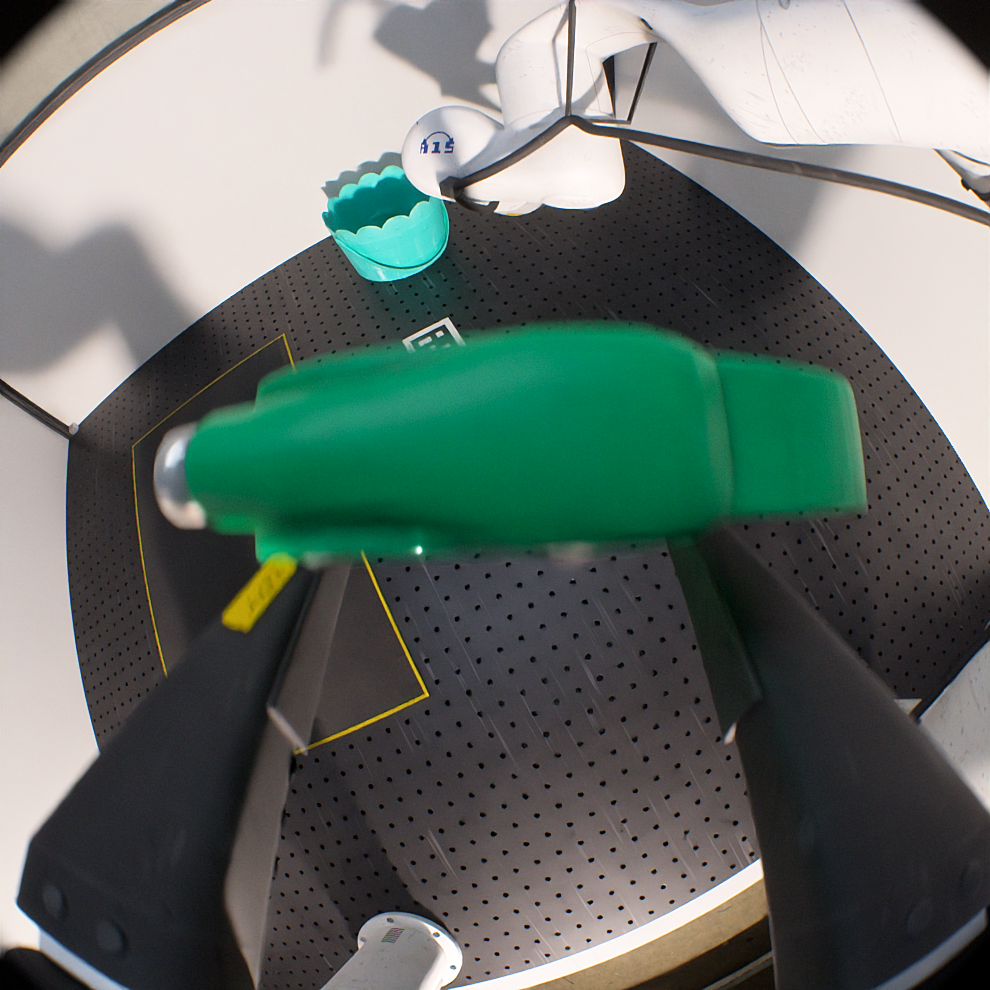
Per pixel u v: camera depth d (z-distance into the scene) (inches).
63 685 19.60
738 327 22.36
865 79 2.83
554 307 24.45
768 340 21.82
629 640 18.20
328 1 14.00
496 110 26.46
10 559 19.05
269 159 22.63
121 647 21.81
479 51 21.25
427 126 9.55
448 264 27.00
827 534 18.00
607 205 27.38
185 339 29.78
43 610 20.67
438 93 23.55
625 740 16.83
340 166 25.84
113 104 12.56
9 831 9.34
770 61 3.76
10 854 8.40
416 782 17.45
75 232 17.83
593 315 23.88
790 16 2.84
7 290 16.66
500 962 13.72
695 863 14.29
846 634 16.34
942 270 13.12
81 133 12.62
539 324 24.18
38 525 22.98
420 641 19.54
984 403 14.14
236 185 22.98
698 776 15.73
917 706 6.19
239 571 21.98
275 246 28.93
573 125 8.30
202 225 24.03
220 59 14.37
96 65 9.18
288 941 14.81
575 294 24.59
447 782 17.29
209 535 23.05
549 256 25.98
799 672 1.98
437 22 18.13
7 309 17.66
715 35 4.05
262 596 2.61
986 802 3.03
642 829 15.34
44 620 20.41
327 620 2.87
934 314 15.19
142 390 28.92
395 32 17.92
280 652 2.33
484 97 25.07
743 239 24.67
